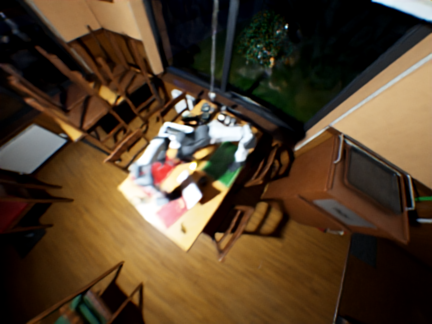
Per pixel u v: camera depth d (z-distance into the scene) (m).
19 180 1.381
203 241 1.378
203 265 1.274
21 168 1.299
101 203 1.453
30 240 1.192
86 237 1.282
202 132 0.505
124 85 1.215
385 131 0.624
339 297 1.165
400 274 1.262
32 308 0.968
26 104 1.222
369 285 1.214
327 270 1.279
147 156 0.522
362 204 0.625
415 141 0.562
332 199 0.697
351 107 0.656
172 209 0.828
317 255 1.346
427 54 0.359
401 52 0.457
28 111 1.263
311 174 0.873
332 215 0.835
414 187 0.714
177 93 1.521
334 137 0.813
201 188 0.903
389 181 0.677
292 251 1.362
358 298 1.161
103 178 1.583
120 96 1.233
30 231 1.218
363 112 0.633
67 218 1.341
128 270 1.194
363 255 1.345
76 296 0.711
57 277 1.094
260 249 1.366
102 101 0.983
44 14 0.944
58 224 1.303
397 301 1.147
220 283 1.208
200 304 1.118
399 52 0.461
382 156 0.733
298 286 1.211
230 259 1.312
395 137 0.611
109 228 1.347
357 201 0.631
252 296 1.166
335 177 0.686
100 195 1.491
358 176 0.678
